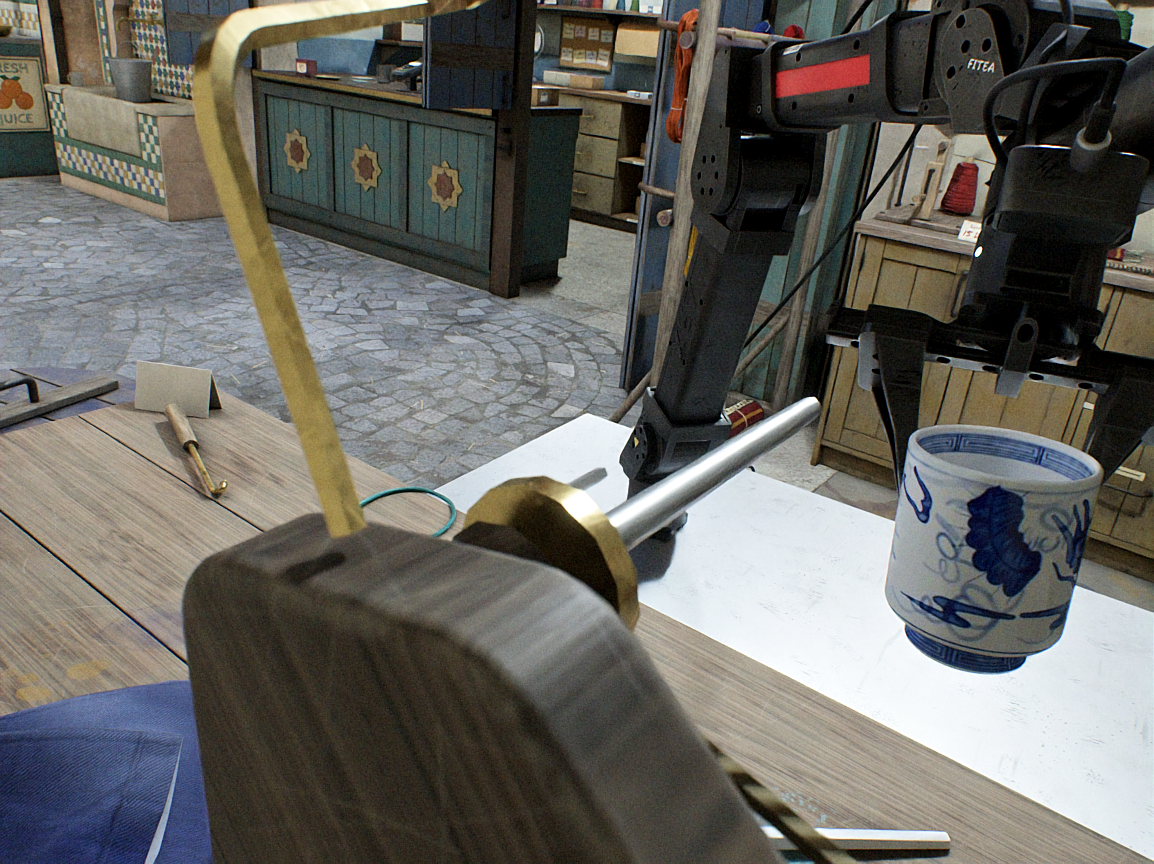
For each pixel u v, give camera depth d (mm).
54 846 418
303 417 116
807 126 611
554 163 4374
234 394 2924
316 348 3394
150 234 4768
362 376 3172
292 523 135
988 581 326
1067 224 335
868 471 2734
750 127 643
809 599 795
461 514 773
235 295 3916
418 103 4169
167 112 4849
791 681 606
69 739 460
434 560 116
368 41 5399
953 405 2489
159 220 5086
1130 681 727
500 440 2785
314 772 123
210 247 4633
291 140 4875
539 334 3788
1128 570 2358
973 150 2652
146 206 5159
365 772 114
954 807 516
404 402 2988
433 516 766
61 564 655
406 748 106
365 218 4689
